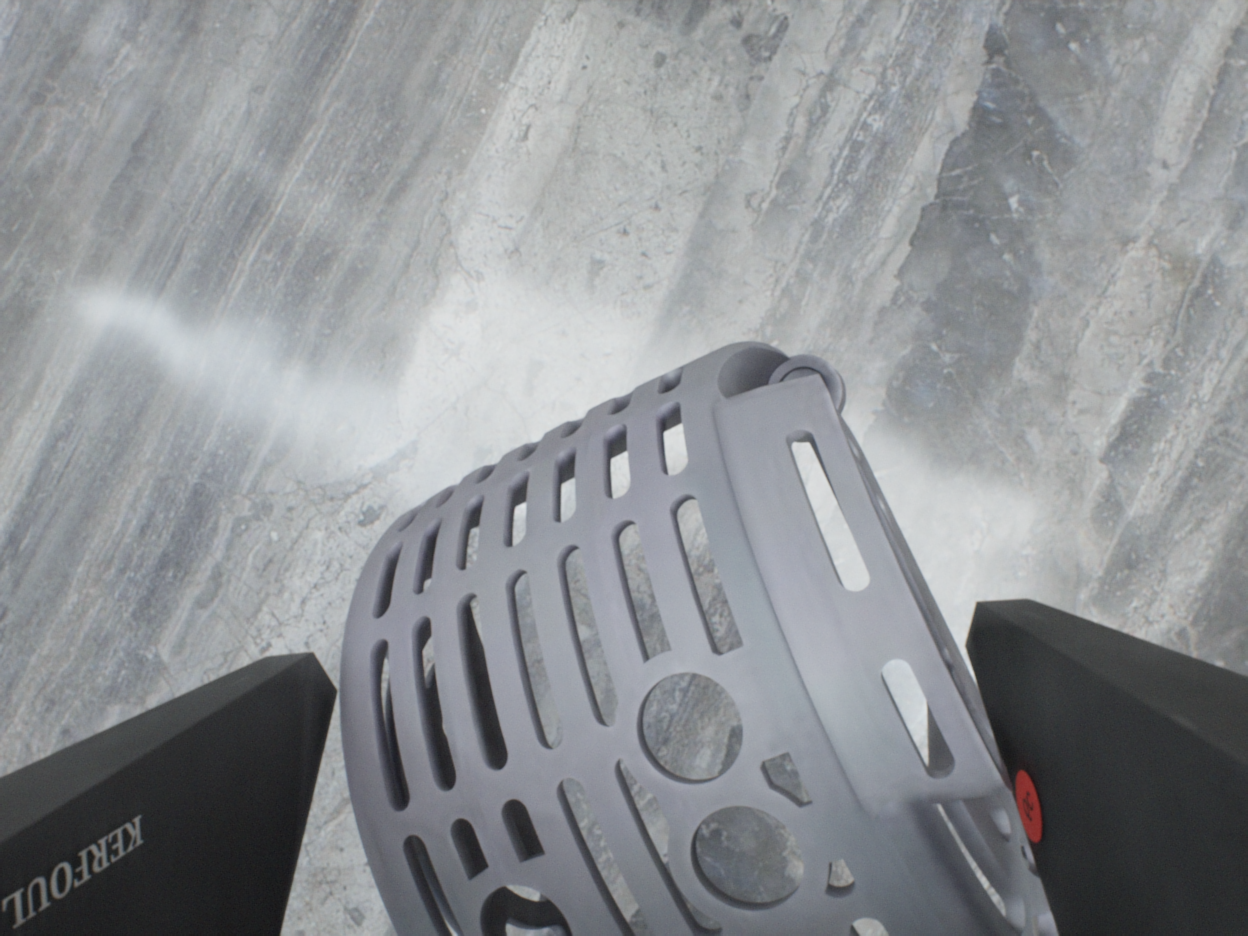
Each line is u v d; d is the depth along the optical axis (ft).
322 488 1.026
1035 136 0.999
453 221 1.027
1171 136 0.992
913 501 0.995
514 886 1.004
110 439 1.039
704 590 1.003
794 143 1.012
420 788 0.380
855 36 1.012
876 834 0.322
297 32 1.042
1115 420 0.987
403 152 1.032
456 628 0.392
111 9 1.053
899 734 0.319
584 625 1.008
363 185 1.033
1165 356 0.986
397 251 1.029
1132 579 0.982
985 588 0.989
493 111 1.029
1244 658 0.974
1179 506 0.981
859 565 0.996
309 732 0.391
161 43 1.049
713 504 0.358
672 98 1.019
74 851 0.244
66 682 1.034
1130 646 0.298
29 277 1.049
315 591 1.023
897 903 0.329
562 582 0.377
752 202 1.012
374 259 1.030
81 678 1.033
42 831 0.233
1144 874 0.252
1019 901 0.369
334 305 1.031
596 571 0.367
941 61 1.006
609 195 1.020
